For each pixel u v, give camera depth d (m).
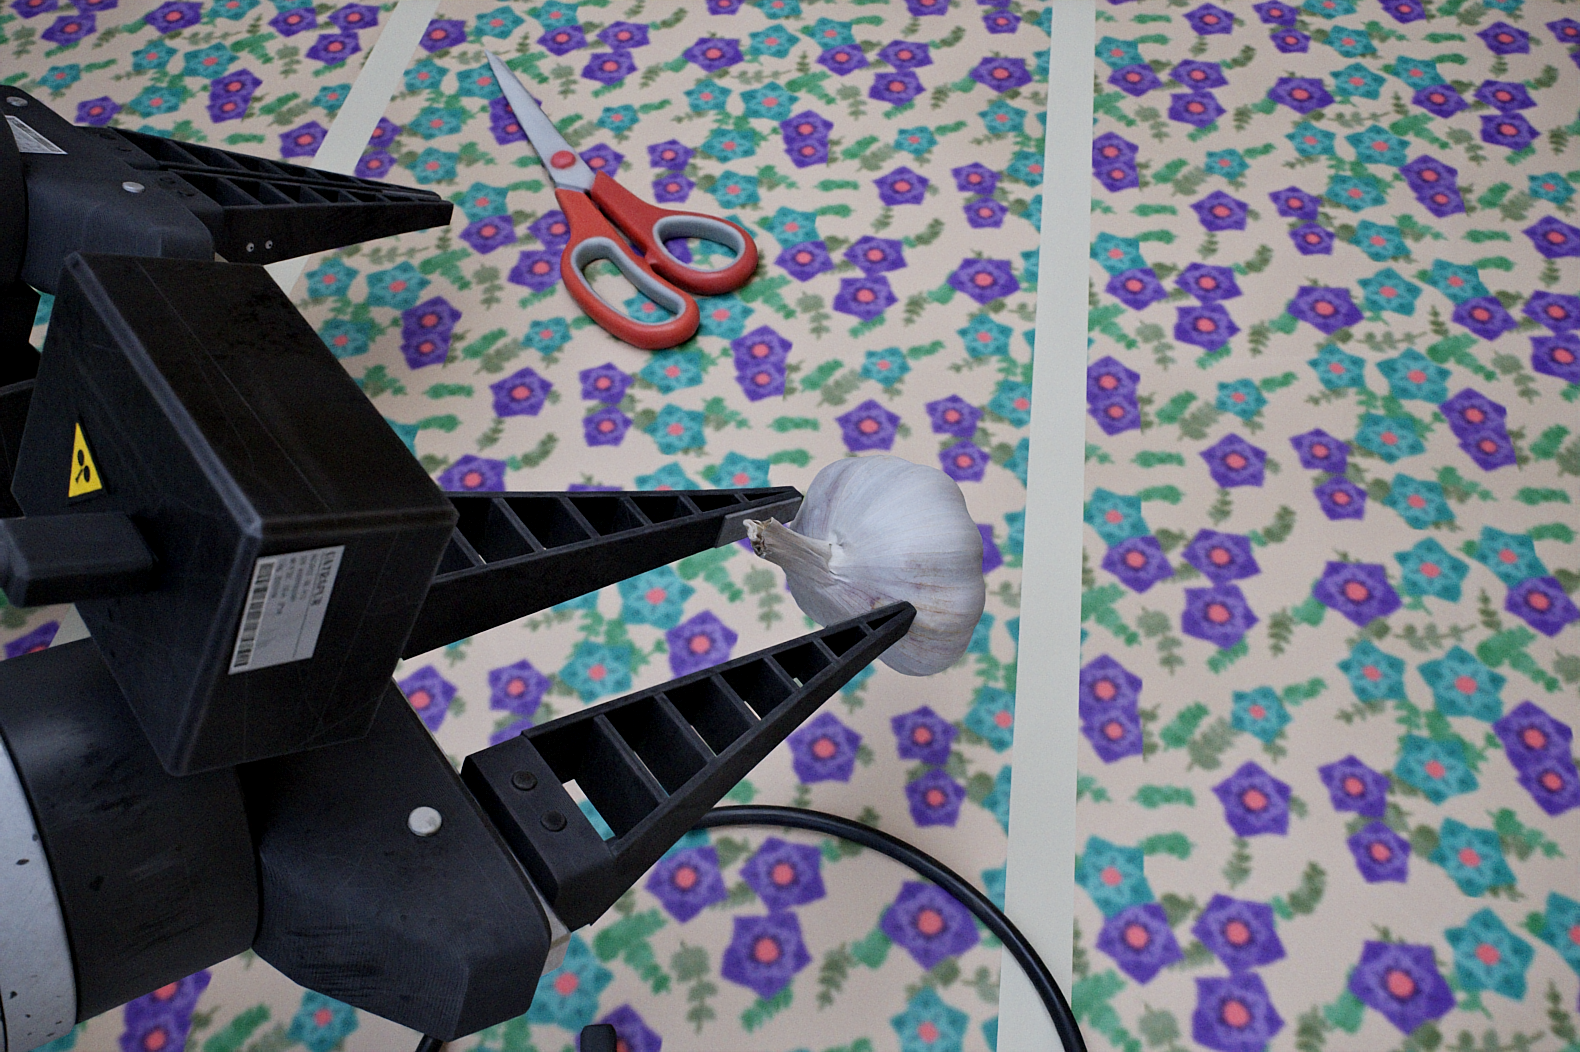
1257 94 0.642
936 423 0.533
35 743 0.213
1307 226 0.591
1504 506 0.504
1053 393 0.540
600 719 0.277
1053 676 0.468
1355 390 0.538
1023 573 0.492
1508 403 0.532
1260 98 0.640
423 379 0.552
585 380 0.550
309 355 0.210
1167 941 0.415
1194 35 0.669
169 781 0.219
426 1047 0.395
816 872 0.430
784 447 0.528
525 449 0.530
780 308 0.570
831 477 0.369
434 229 0.602
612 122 0.641
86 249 0.381
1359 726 0.455
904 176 0.615
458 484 0.521
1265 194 0.603
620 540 0.323
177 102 0.657
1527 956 0.410
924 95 0.647
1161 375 0.544
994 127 0.633
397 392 0.548
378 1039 0.404
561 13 0.691
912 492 0.350
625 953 0.417
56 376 0.208
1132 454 0.522
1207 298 0.568
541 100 0.652
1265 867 0.428
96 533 0.188
